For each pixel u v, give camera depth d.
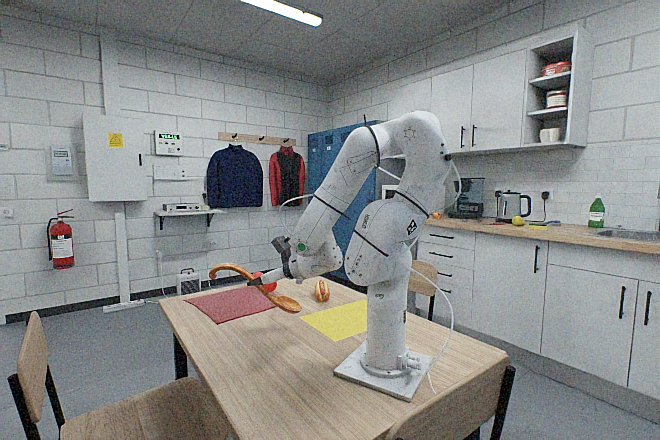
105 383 1.931
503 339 2.152
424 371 0.770
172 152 3.327
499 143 2.339
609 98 2.089
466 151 2.547
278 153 3.995
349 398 0.689
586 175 2.203
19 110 2.671
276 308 1.181
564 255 1.844
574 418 1.654
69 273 2.958
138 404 1.092
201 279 3.669
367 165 0.704
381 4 2.552
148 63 3.183
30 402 0.670
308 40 3.200
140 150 3.088
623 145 2.042
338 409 0.656
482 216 2.805
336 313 1.136
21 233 2.742
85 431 0.973
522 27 2.473
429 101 2.789
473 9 2.620
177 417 1.032
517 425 1.605
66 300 2.961
